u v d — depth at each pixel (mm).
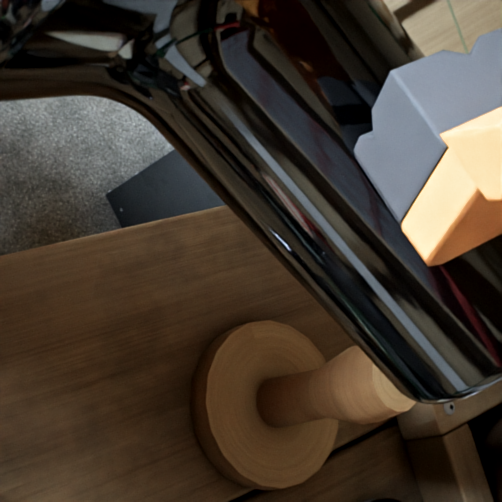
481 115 84
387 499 463
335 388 375
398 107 86
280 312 467
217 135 101
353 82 99
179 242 441
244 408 421
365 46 100
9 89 98
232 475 415
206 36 95
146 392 409
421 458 486
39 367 381
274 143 100
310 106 98
